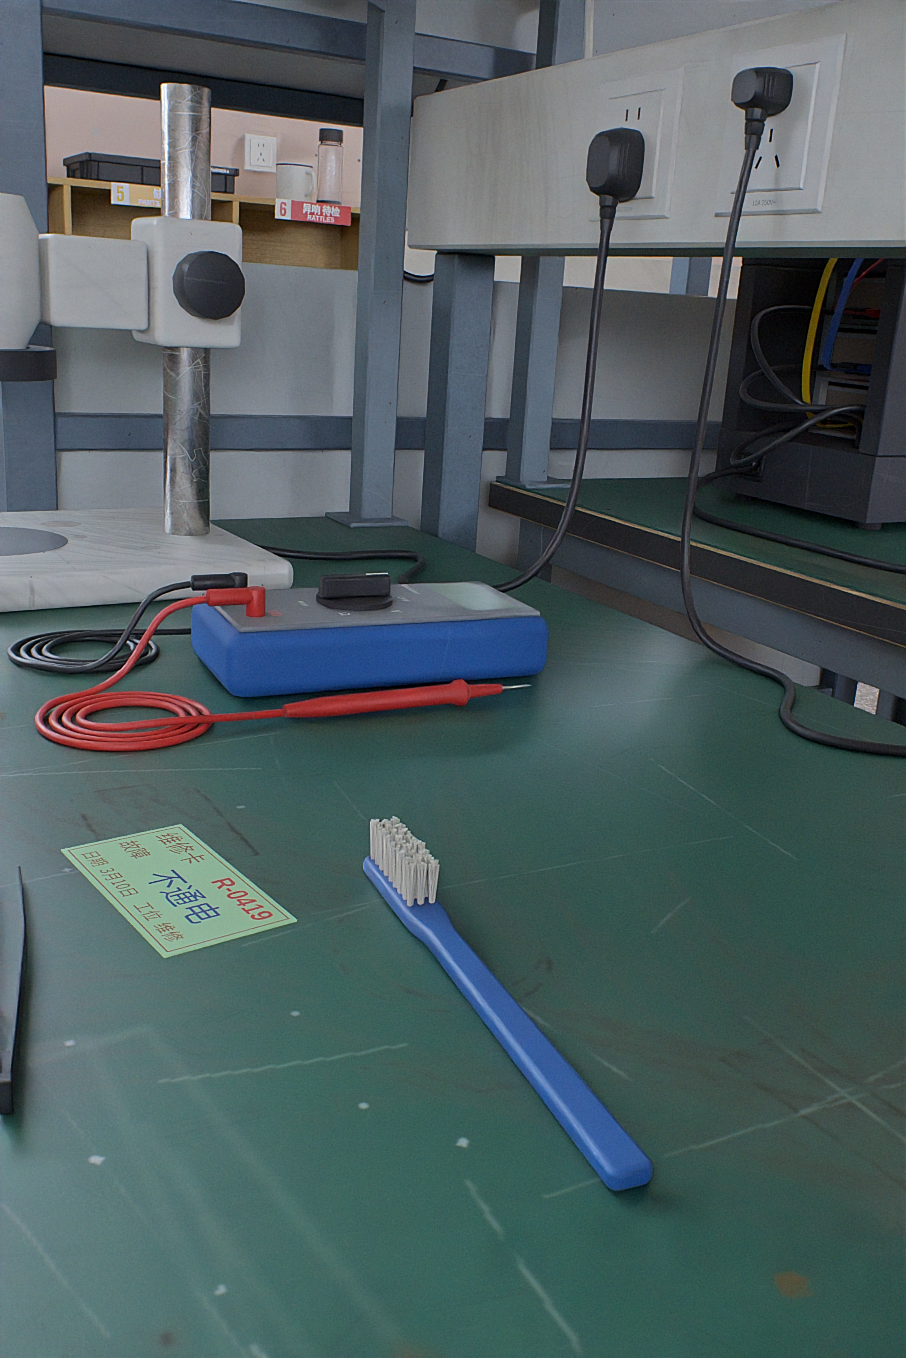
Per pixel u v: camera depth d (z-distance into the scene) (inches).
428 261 139.80
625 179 30.54
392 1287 9.92
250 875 16.69
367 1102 12.17
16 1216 10.41
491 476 48.48
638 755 22.13
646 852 18.19
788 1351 9.55
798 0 48.97
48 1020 13.17
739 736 23.48
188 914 15.51
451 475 43.69
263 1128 11.70
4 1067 11.72
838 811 20.18
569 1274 10.17
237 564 31.34
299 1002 13.80
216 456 42.96
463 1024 13.58
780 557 34.91
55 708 22.61
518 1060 12.76
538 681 26.09
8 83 35.91
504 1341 9.47
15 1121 11.57
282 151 130.35
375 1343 9.38
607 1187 11.21
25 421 38.79
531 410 44.72
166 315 31.69
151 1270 9.94
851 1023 14.08
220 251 31.95
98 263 30.76
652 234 30.89
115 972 14.16
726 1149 11.82
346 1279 9.97
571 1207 10.93
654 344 50.38
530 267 43.55
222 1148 11.39
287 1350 9.27
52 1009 13.37
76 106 119.77
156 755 20.69
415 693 23.56
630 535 39.29
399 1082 12.51
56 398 39.88
